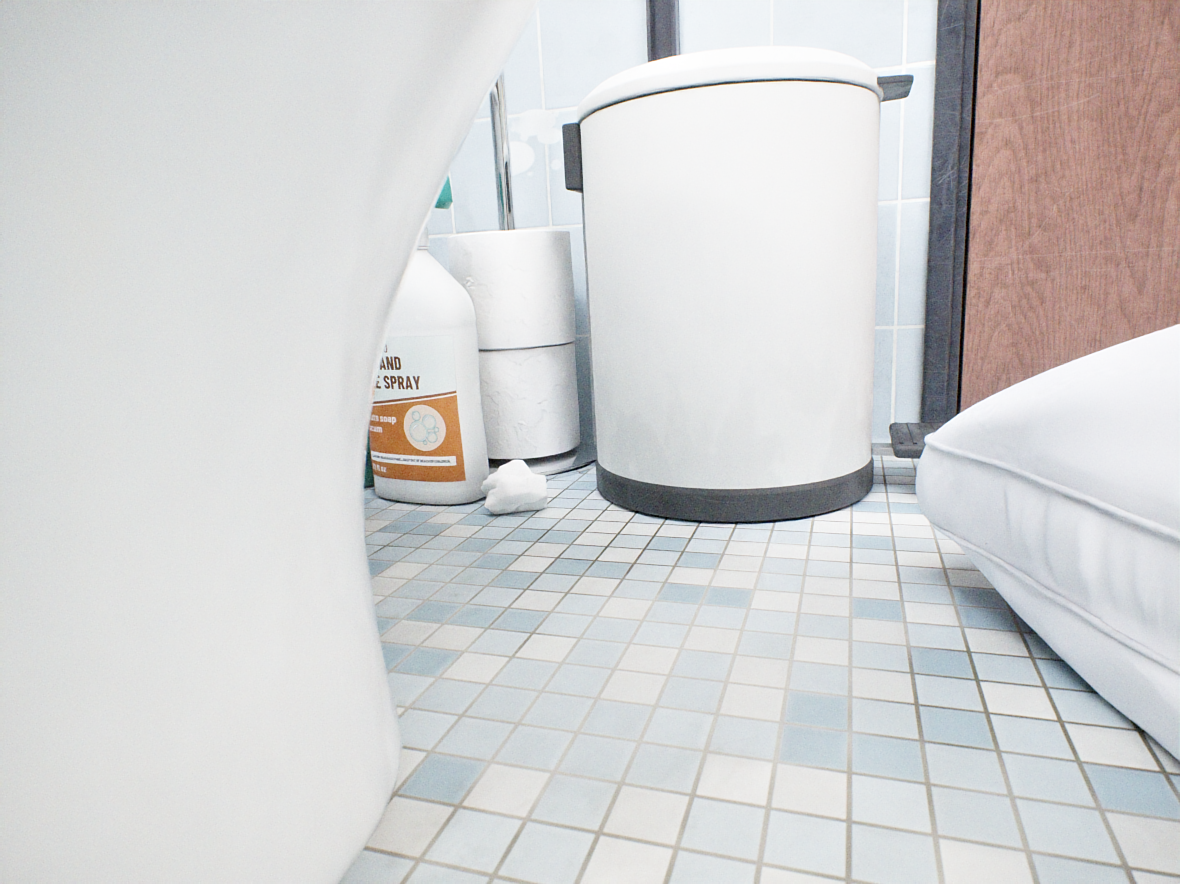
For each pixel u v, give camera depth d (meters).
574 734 0.301
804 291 0.505
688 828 0.247
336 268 0.183
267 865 0.202
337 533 0.230
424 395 0.597
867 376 0.559
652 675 0.342
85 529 0.154
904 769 0.270
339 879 0.230
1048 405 0.325
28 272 0.127
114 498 0.156
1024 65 0.624
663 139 0.495
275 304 0.170
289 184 0.155
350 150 0.165
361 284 0.197
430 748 0.297
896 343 0.701
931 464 0.398
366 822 0.242
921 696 0.314
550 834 0.248
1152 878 0.218
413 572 0.479
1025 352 0.669
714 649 0.362
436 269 0.595
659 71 0.487
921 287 0.683
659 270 0.515
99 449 0.150
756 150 0.481
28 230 0.124
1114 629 0.285
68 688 0.160
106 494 0.154
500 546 0.517
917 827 0.242
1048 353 0.664
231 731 0.192
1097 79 0.611
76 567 0.155
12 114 0.114
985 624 0.372
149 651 0.171
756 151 0.482
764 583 0.434
